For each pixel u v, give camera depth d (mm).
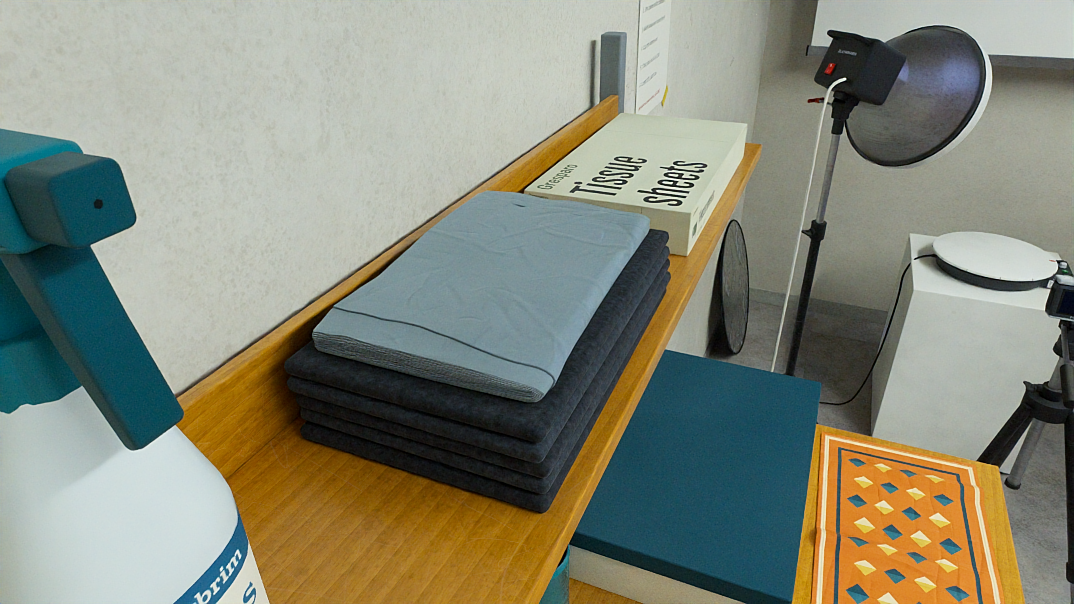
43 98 317
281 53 444
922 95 1553
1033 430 1500
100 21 334
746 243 3158
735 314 2812
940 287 2088
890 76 1538
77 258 167
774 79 2787
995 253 2147
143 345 180
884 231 2884
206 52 393
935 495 985
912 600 837
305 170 484
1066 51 2241
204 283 421
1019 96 2476
